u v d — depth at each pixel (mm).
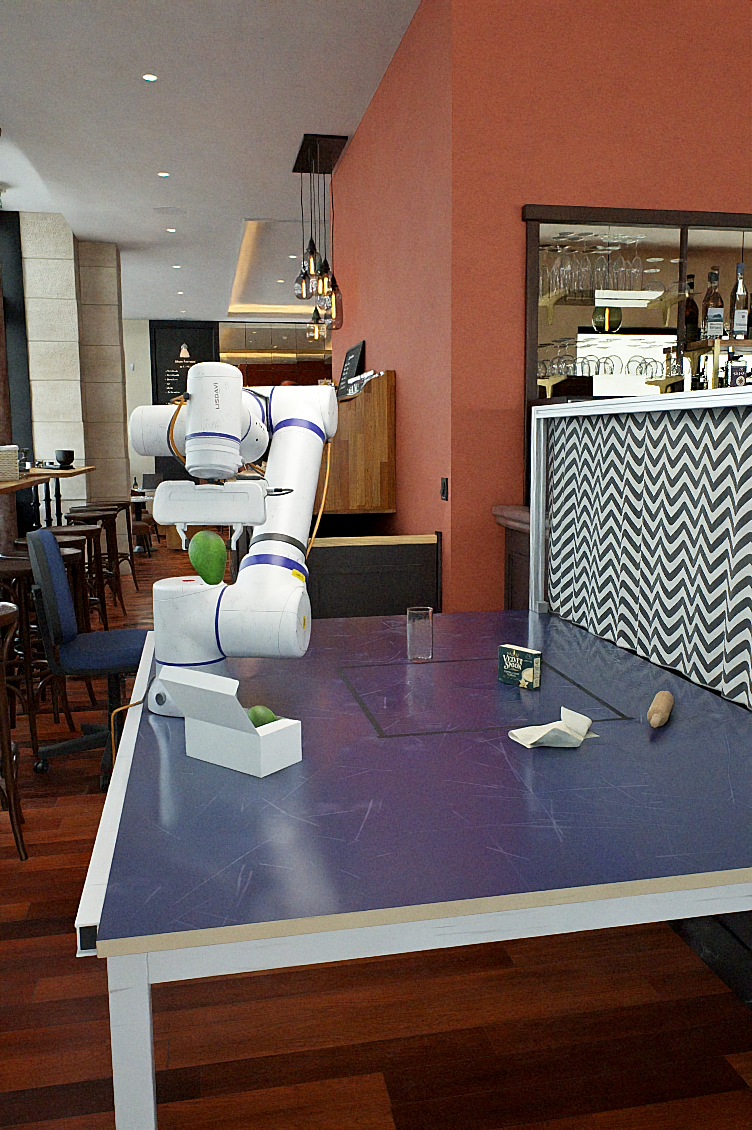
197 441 1609
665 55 3733
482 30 3577
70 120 5463
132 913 1152
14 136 5741
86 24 4205
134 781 1598
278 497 2110
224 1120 1837
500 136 3645
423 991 2260
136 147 5977
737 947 2218
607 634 2691
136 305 12980
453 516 3815
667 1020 2140
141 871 1265
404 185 4440
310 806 1483
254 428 1745
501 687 2180
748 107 3832
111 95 5072
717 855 1298
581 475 2827
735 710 1982
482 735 1830
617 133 3737
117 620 6950
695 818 1425
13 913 2650
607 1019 2146
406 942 1183
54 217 8397
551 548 3092
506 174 3670
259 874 1253
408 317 4452
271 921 1132
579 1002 2211
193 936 1113
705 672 2172
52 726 4382
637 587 2519
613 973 2329
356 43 4430
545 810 1460
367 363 5572
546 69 3646
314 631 2831
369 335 5476
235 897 1191
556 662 2417
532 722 1910
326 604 3912
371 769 1647
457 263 3679
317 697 2108
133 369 14564
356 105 5255
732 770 1627
